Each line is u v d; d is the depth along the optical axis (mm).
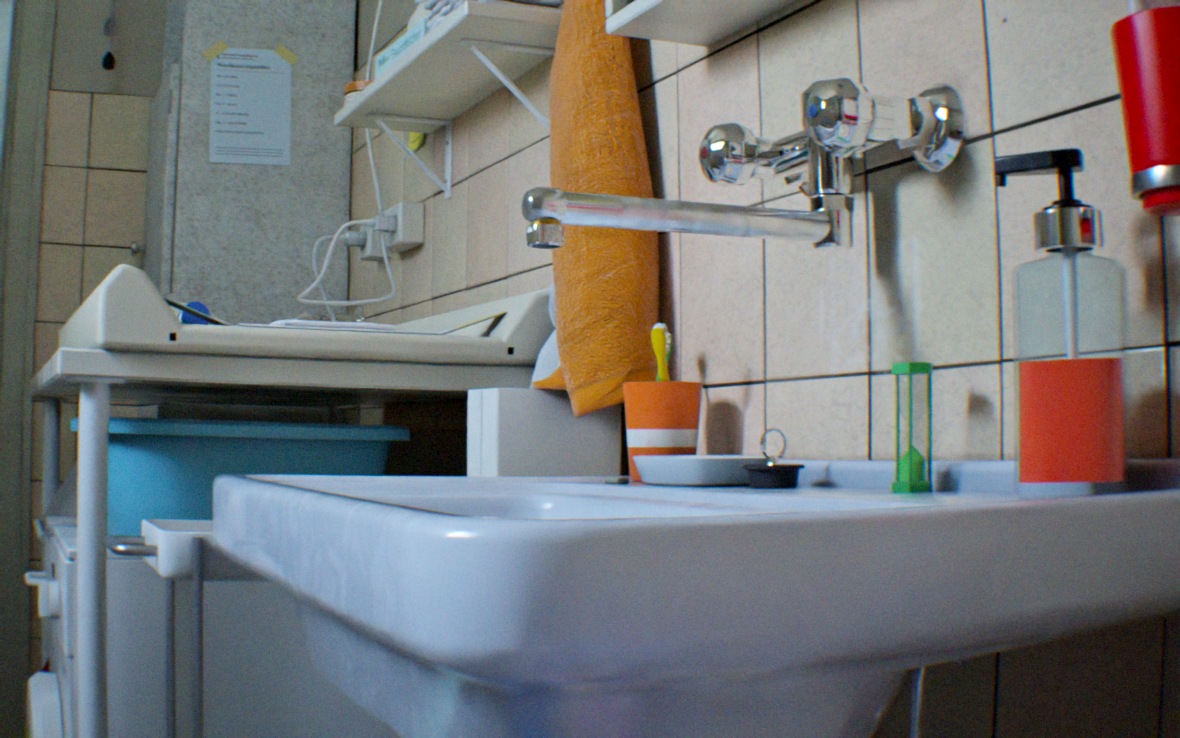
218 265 2413
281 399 1935
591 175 1345
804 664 591
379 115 1957
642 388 1177
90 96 2694
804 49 1126
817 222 981
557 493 1147
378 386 1412
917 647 604
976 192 908
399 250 2156
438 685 678
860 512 588
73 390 1793
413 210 2081
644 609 542
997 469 833
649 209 937
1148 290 747
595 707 597
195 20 2452
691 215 947
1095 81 798
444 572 552
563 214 915
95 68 2709
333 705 1422
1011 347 864
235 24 2476
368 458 1512
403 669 731
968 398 902
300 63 2508
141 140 2718
